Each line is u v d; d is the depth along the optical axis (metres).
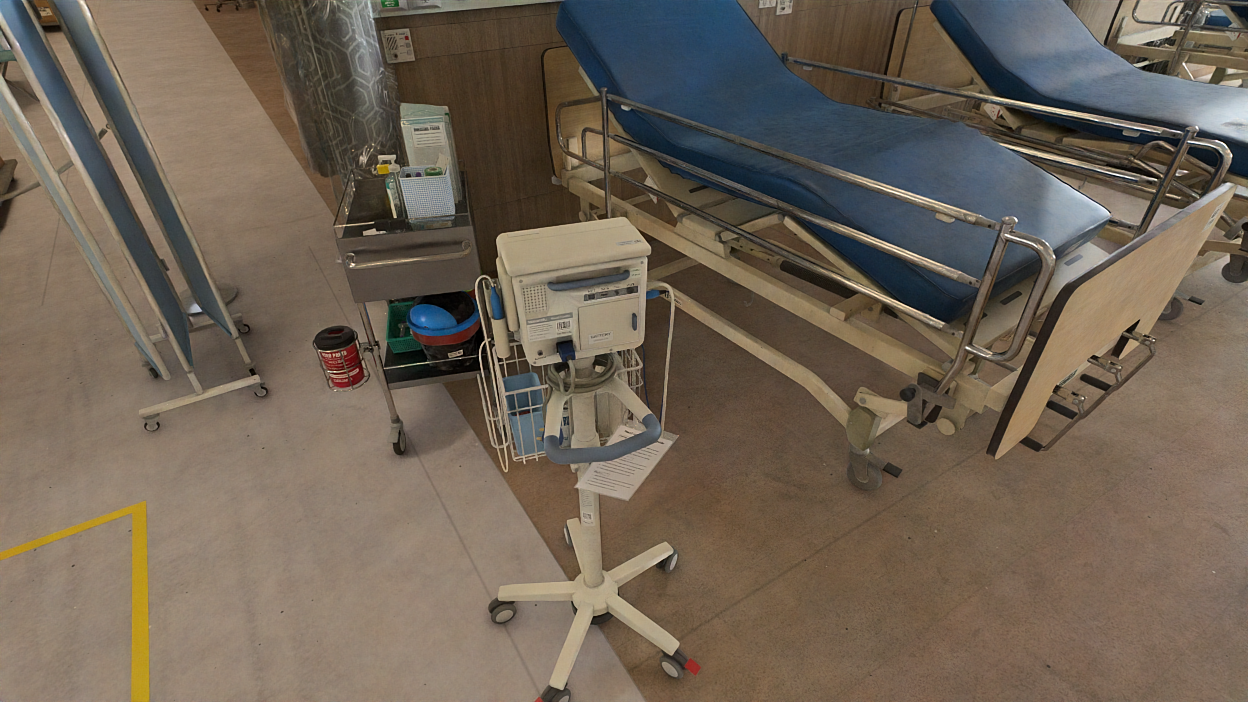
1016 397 1.533
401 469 2.370
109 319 3.245
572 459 1.191
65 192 2.045
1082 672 1.738
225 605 1.928
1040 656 1.773
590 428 1.421
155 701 1.705
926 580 1.966
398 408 2.654
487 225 3.263
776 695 1.690
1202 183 2.912
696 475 2.327
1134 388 2.707
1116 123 1.987
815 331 3.084
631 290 1.204
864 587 1.947
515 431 1.462
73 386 2.803
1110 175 2.045
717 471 2.342
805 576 1.979
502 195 3.225
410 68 2.710
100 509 2.239
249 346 3.037
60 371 2.893
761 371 2.830
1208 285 3.387
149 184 2.522
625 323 1.237
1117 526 2.128
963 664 1.755
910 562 2.018
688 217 2.366
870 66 4.184
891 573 1.986
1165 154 2.841
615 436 1.389
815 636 1.821
